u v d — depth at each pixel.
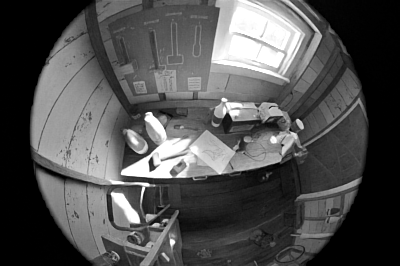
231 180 1.486
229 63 0.643
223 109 0.700
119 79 0.654
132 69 0.484
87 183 0.329
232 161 0.721
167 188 1.365
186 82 0.713
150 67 0.555
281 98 0.925
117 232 0.389
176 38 0.414
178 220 1.143
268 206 1.257
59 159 0.155
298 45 0.379
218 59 0.637
